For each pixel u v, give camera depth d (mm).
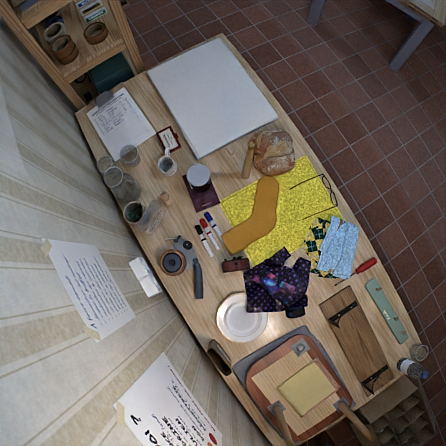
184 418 663
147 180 1363
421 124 2237
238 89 1391
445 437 1884
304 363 1209
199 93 1387
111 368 521
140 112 1400
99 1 1270
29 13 798
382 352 1254
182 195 1356
